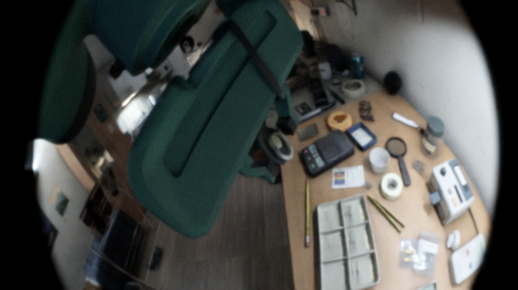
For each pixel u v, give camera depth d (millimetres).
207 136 104
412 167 325
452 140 266
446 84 242
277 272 1019
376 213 317
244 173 135
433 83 299
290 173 513
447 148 278
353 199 359
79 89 70
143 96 3435
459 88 193
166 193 87
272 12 129
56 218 814
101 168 1622
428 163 300
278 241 1172
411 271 198
